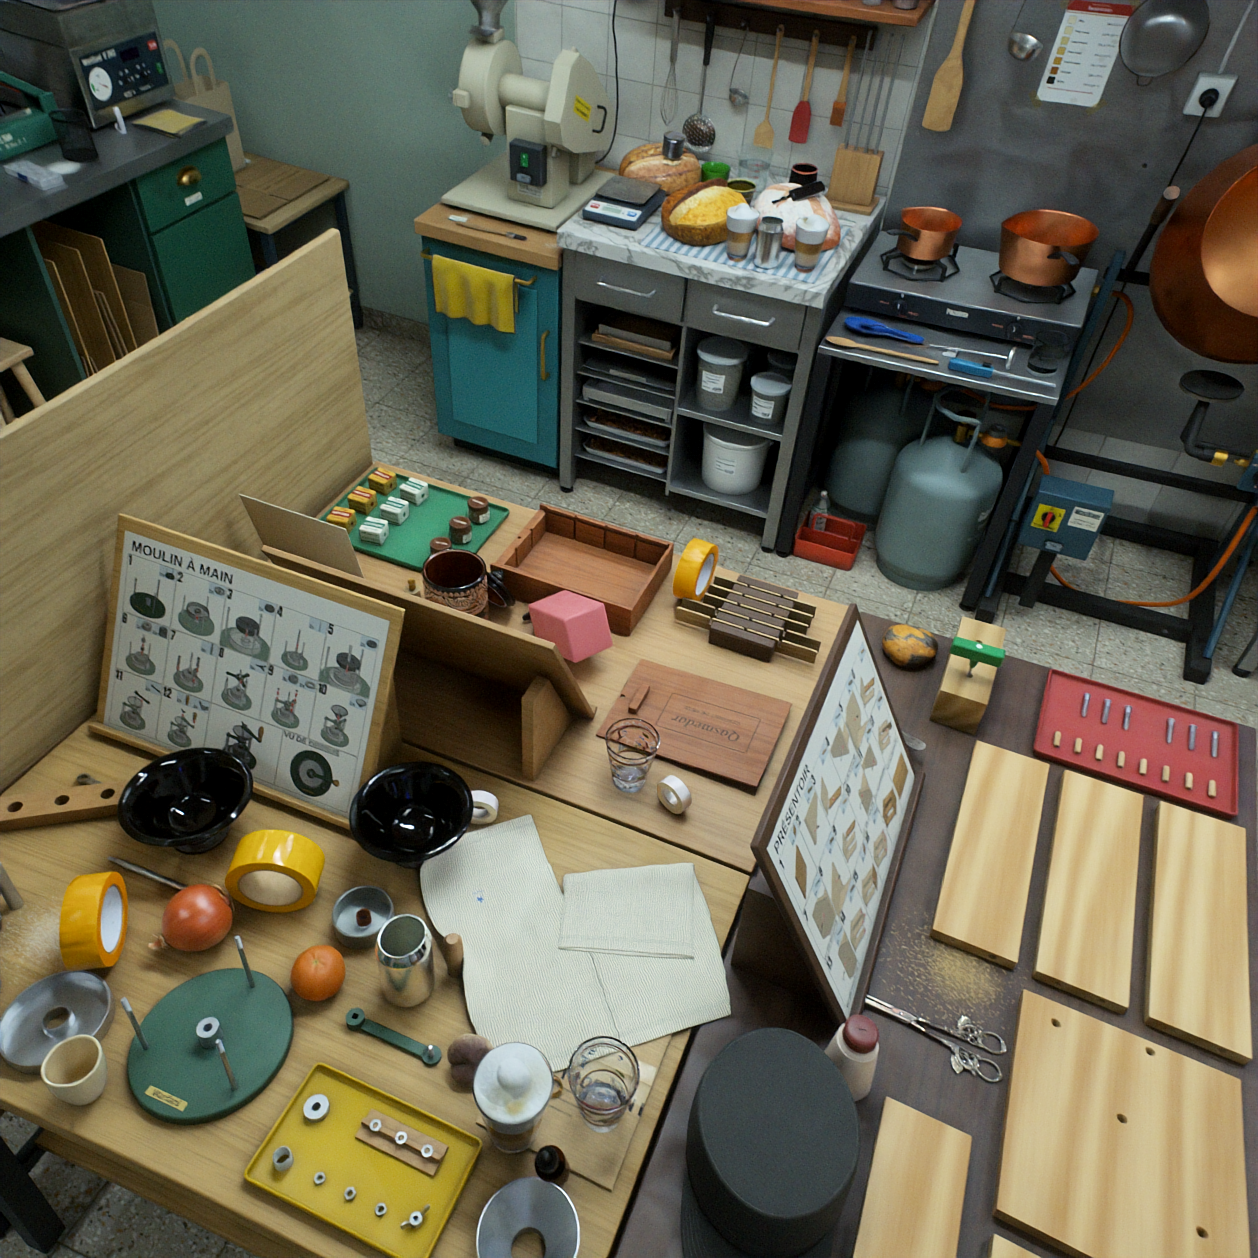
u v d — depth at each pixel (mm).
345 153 3881
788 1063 1211
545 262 3056
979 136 3045
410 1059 1302
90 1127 1242
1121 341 3111
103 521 1567
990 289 2981
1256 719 2989
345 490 2105
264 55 3782
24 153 3053
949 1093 1310
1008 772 1646
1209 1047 1371
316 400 1944
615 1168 1223
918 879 1519
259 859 1359
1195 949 1451
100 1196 2006
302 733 1519
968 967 1428
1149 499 3495
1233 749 1722
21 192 2885
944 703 1706
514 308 3151
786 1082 1196
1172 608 3304
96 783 1566
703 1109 1172
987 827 1569
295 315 1820
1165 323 2665
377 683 1462
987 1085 1320
